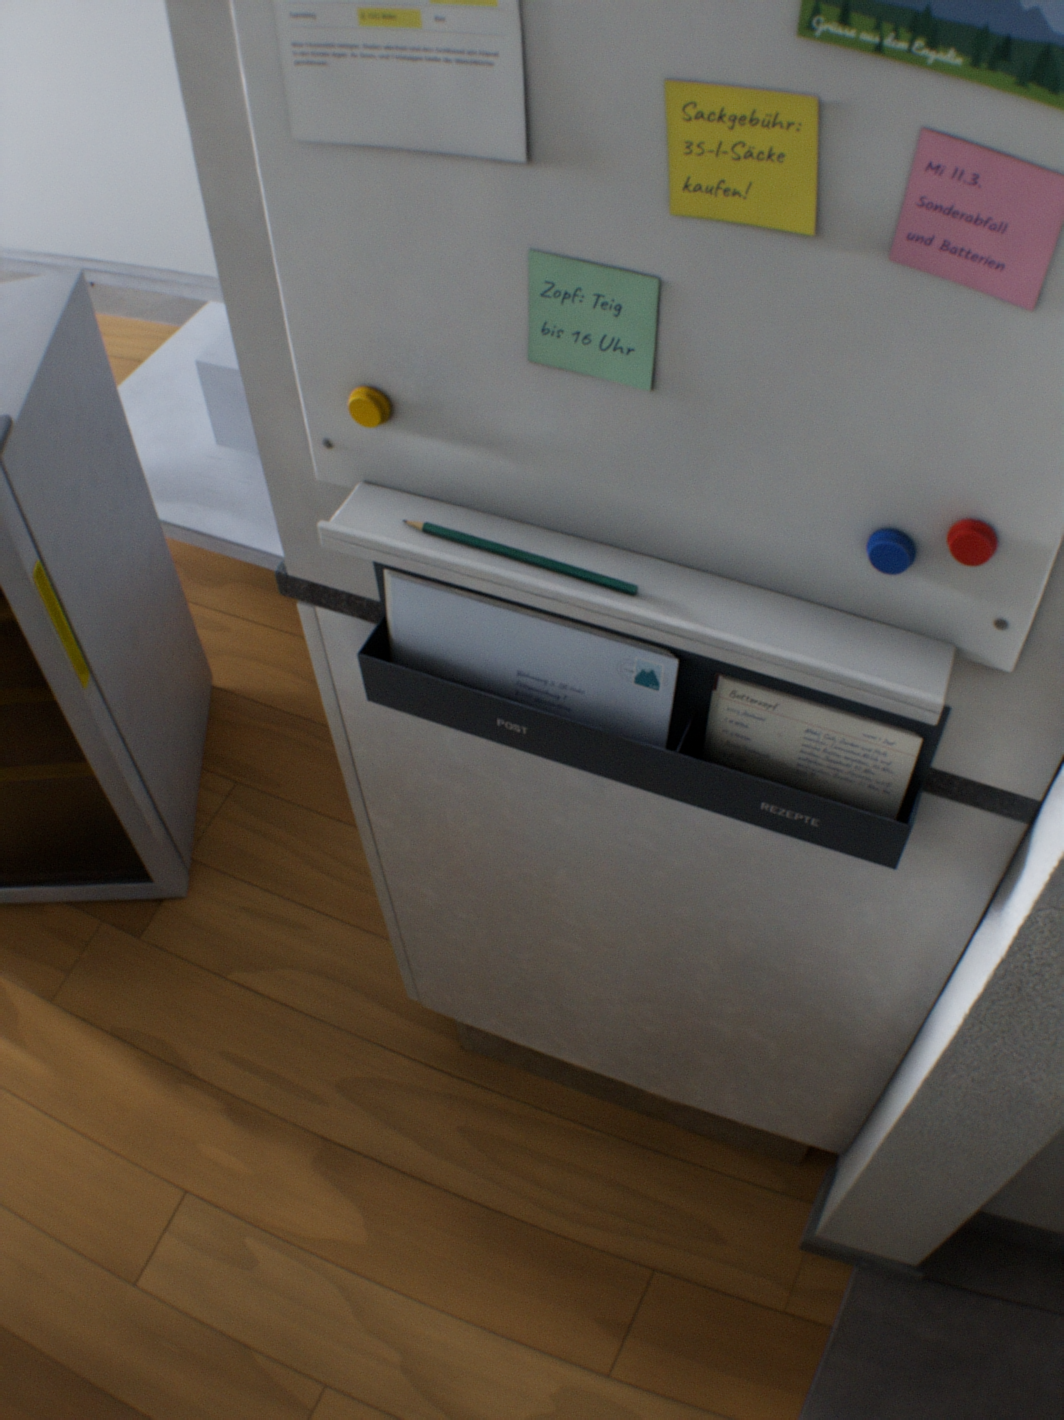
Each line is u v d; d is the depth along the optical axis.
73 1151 1.569
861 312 0.589
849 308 0.591
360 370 0.762
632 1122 1.601
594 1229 1.505
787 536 0.727
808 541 0.723
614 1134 1.591
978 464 0.629
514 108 0.571
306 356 0.770
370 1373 1.381
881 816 0.839
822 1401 1.338
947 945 1.009
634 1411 1.344
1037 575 0.667
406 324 0.717
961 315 0.565
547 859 1.166
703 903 1.113
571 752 0.929
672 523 0.758
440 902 1.335
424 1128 1.602
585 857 1.134
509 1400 1.358
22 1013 1.707
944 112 0.487
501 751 1.055
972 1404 1.315
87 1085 1.636
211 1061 1.665
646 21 0.510
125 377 2.724
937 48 0.462
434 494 0.824
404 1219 1.518
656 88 0.537
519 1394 1.363
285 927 1.804
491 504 0.810
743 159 0.548
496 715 0.932
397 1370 1.384
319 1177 1.556
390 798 1.200
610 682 0.897
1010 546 0.660
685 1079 1.451
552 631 0.889
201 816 1.934
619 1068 1.505
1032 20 0.433
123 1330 1.405
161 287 1.612
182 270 1.548
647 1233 1.499
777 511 0.715
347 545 0.804
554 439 0.744
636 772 0.915
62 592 1.376
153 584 1.764
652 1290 1.449
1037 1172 1.248
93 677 1.485
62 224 1.565
